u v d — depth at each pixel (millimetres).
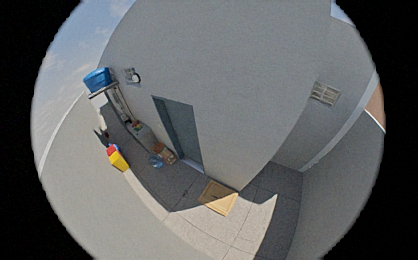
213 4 369
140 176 2339
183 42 649
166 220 1540
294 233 979
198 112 1083
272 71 485
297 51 336
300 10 188
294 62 380
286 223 1219
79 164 725
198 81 830
